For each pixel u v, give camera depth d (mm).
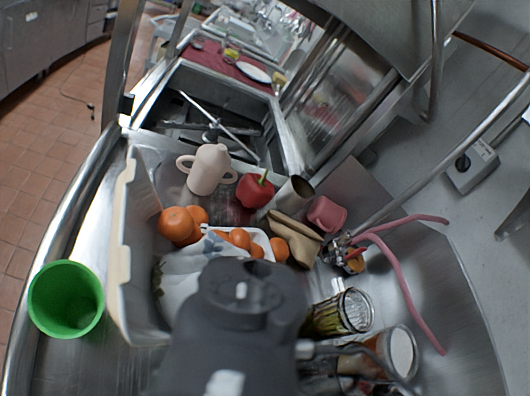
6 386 95
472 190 404
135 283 203
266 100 1058
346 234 473
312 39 1414
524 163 290
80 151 1291
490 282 309
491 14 343
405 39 337
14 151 984
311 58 922
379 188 540
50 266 170
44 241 224
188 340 79
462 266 361
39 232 860
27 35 907
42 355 161
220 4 6105
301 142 827
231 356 68
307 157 766
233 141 954
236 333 87
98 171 353
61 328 165
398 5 287
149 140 497
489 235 342
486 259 334
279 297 107
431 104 404
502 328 246
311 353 98
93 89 1723
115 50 318
